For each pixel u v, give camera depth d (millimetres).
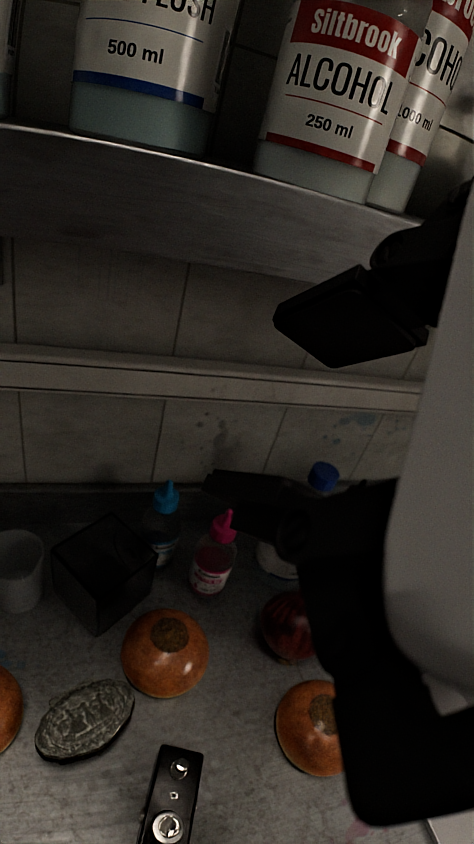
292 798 326
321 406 478
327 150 159
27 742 314
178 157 126
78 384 383
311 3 136
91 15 148
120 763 321
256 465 550
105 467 486
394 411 517
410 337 115
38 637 391
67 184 122
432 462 54
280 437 529
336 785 341
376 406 503
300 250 155
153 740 343
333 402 481
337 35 137
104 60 154
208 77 171
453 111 333
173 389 414
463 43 188
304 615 404
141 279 363
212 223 141
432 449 55
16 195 120
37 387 374
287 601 420
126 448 476
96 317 374
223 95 291
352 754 57
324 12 135
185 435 487
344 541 69
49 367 365
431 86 195
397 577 51
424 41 179
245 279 388
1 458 440
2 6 151
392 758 52
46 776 297
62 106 269
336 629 67
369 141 160
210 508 561
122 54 152
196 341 416
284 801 323
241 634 449
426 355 507
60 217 127
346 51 139
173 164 127
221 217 141
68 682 365
